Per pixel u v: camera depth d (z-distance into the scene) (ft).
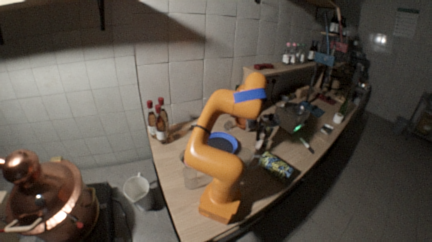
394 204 1.992
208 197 1.282
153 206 1.823
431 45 3.667
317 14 4.243
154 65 2.391
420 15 3.964
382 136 5.063
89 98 1.988
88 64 1.849
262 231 2.536
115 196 1.829
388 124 5.870
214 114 1.455
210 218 1.196
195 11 2.408
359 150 4.631
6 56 1.101
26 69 1.326
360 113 7.501
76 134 1.997
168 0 2.153
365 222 1.950
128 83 2.256
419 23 4.110
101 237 1.006
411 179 2.406
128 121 2.445
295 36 3.918
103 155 2.369
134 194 1.880
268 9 3.122
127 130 2.484
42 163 0.994
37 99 1.511
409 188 2.167
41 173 0.843
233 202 1.224
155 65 2.399
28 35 1.236
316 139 2.367
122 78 2.184
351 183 3.294
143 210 1.686
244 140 2.497
